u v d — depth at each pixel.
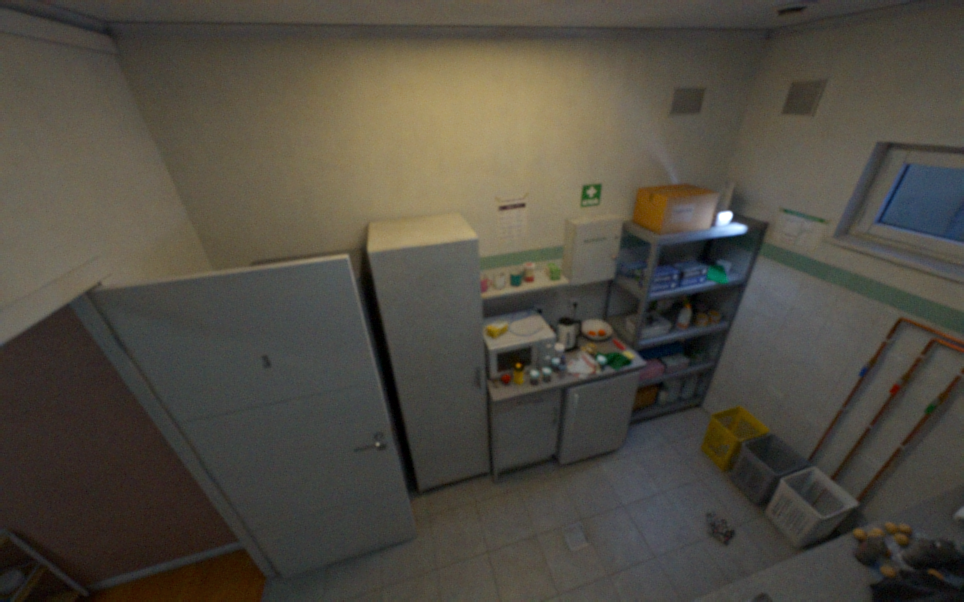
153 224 1.533
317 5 1.279
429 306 1.853
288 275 1.317
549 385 2.272
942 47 1.547
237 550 2.304
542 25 1.777
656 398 3.203
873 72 1.772
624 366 2.407
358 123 1.820
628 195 2.468
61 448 1.672
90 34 1.320
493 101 1.949
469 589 2.077
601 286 2.785
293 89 1.682
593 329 2.791
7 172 0.979
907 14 1.624
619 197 2.455
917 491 1.870
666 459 2.773
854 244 1.941
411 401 2.122
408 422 2.195
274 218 1.917
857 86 1.840
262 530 1.902
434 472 2.486
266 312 1.358
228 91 1.620
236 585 2.134
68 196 1.151
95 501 1.855
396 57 1.736
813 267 2.172
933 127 1.610
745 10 1.620
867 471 2.072
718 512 2.410
